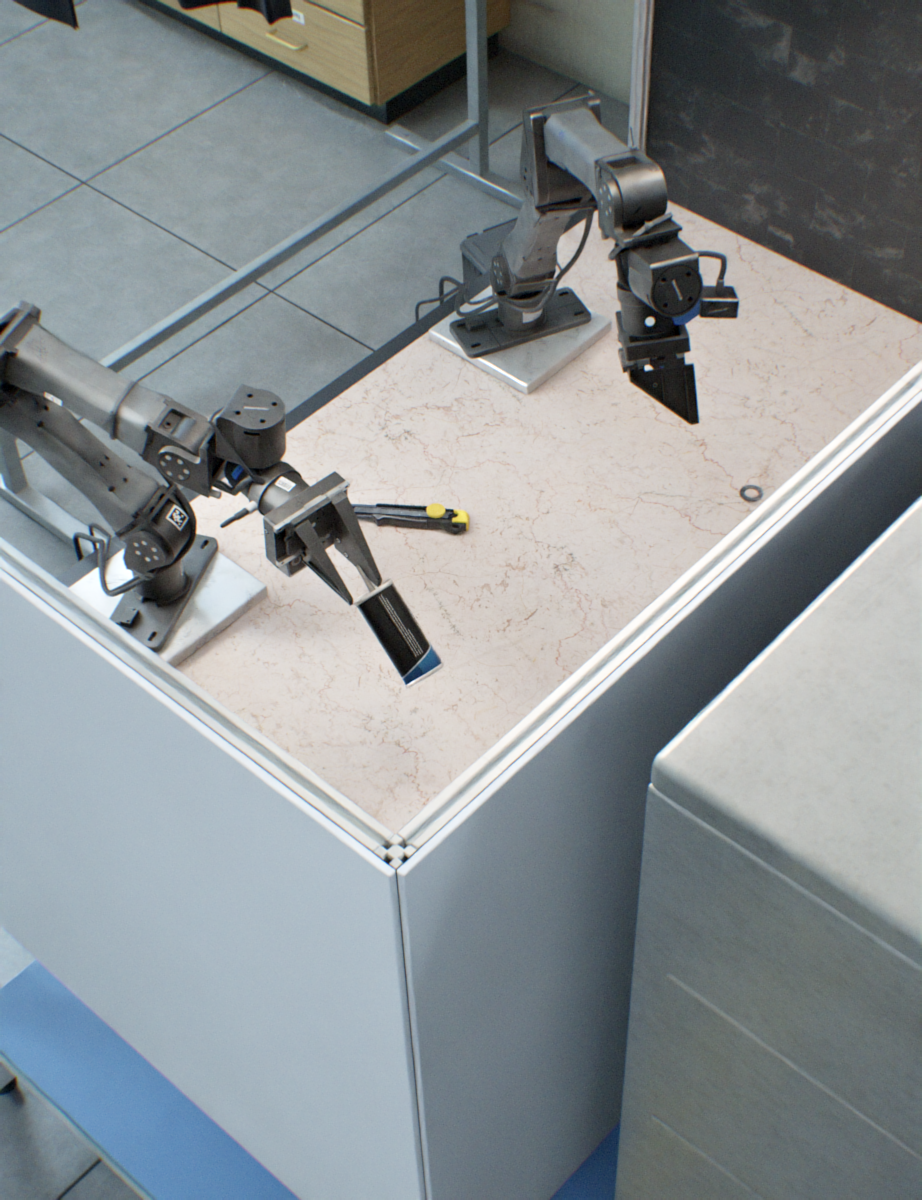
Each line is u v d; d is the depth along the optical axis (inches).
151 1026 69.21
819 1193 50.00
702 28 100.08
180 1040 67.49
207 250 156.46
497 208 159.42
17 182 163.77
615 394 98.17
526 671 85.48
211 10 172.36
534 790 48.58
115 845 59.20
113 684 50.74
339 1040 54.92
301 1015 56.05
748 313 102.40
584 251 106.49
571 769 49.77
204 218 159.50
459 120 168.54
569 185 86.47
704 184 106.70
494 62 174.88
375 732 83.30
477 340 99.72
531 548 90.74
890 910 40.18
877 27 92.20
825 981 43.38
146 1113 93.61
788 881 42.13
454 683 85.10
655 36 102.76
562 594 88.65
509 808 47.93
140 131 168.63
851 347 100.25
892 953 40.83
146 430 79.41
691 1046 50.12
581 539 91.07
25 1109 103.92
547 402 97.88
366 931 48.26
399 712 84.04
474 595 88.75
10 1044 96.41
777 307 102.68
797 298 103.17
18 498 135.20
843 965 42.43
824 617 45.85
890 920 40.15
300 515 76.29
